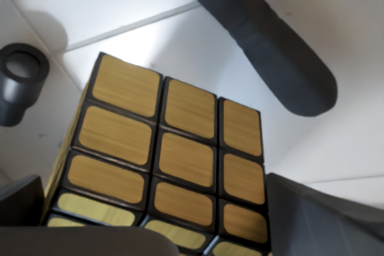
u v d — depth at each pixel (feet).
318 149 1.109
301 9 0.903
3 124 1.274
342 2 0.869
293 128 1.093
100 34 1.102
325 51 0.943
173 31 1.029
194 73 1.084
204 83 1.093
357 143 1.062
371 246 0.301
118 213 0.430
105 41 1.108
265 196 0.499
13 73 1.131
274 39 0.846
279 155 1.161
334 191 1.179
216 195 0.480
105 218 0.435
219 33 0.995
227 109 0.567
